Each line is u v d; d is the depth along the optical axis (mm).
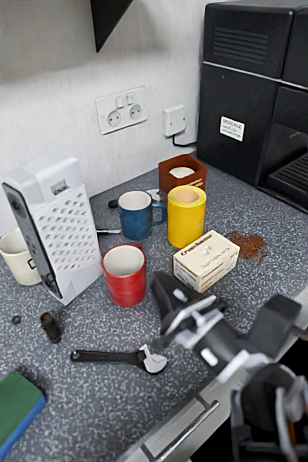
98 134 745
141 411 422
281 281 592
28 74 572
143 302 561
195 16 750
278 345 288
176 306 354
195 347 346
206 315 352
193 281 557
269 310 293
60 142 690
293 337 1246
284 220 731
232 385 774
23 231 459
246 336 338
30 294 580
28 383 421
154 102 808
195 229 632
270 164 814
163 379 456
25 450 386
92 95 684
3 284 599
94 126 727
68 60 609
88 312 547
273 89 665
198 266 548
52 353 489
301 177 796
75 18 574
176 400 432
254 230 706
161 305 379
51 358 483
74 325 528
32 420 410
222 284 589
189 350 490
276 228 710
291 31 579
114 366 472
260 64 661
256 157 784
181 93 853
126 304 544
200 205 597
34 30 539
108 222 739
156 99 807
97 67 657
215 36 715
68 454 381
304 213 746
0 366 471
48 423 409
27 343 503
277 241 677
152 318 535
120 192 836
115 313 545
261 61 656
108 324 528
